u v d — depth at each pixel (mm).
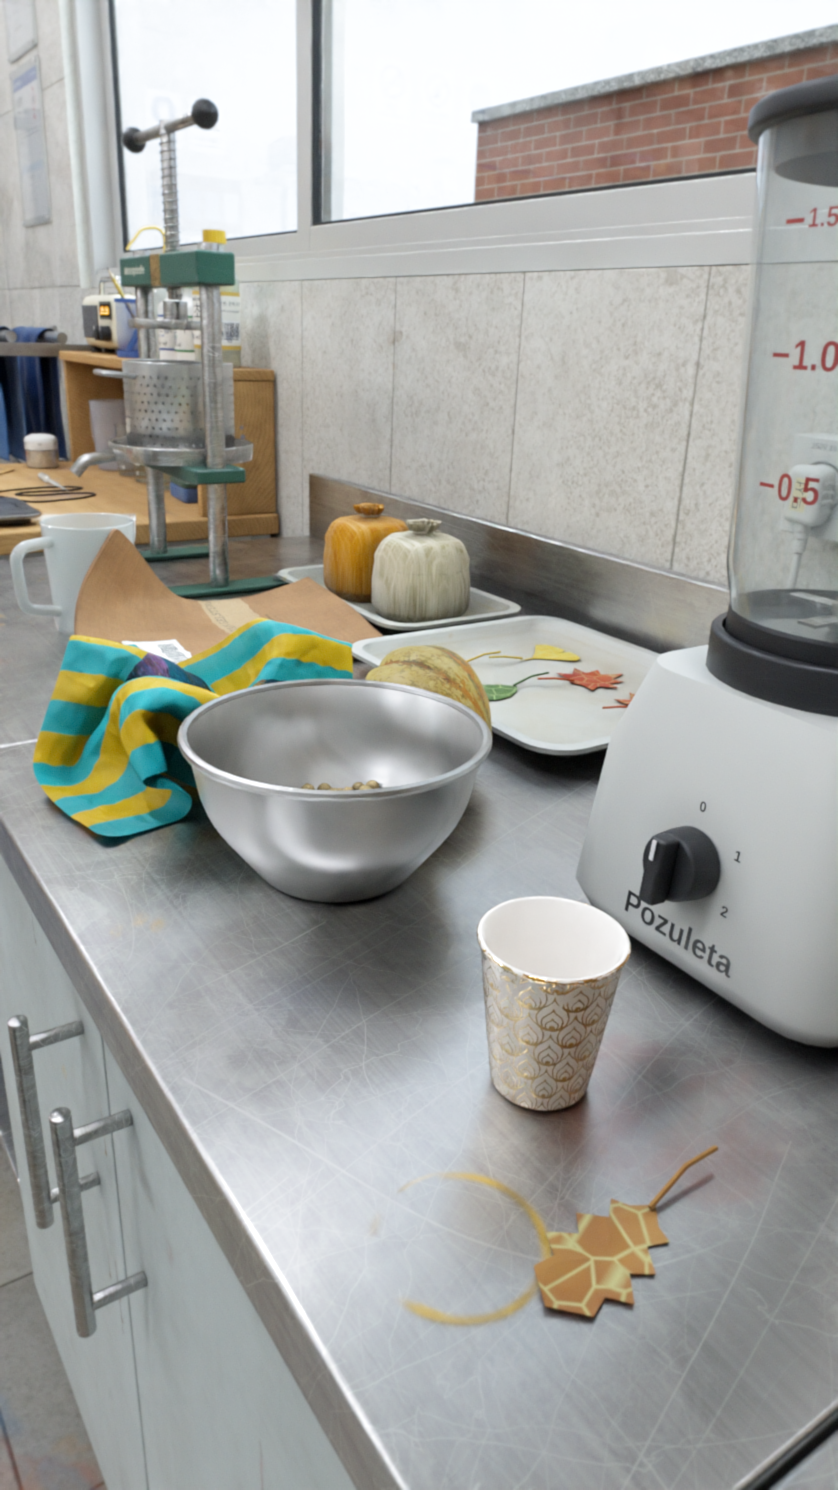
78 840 598
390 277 1247
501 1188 365
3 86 2467
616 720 811
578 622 1045
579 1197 364
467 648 977
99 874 562
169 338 1636
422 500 1275
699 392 887
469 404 1161
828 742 411
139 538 1495
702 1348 310
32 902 577
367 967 490
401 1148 382
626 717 501
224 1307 481
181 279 1053
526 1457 278
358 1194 361
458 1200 360
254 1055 428
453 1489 269
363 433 1363
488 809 659
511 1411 290
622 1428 286
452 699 600
